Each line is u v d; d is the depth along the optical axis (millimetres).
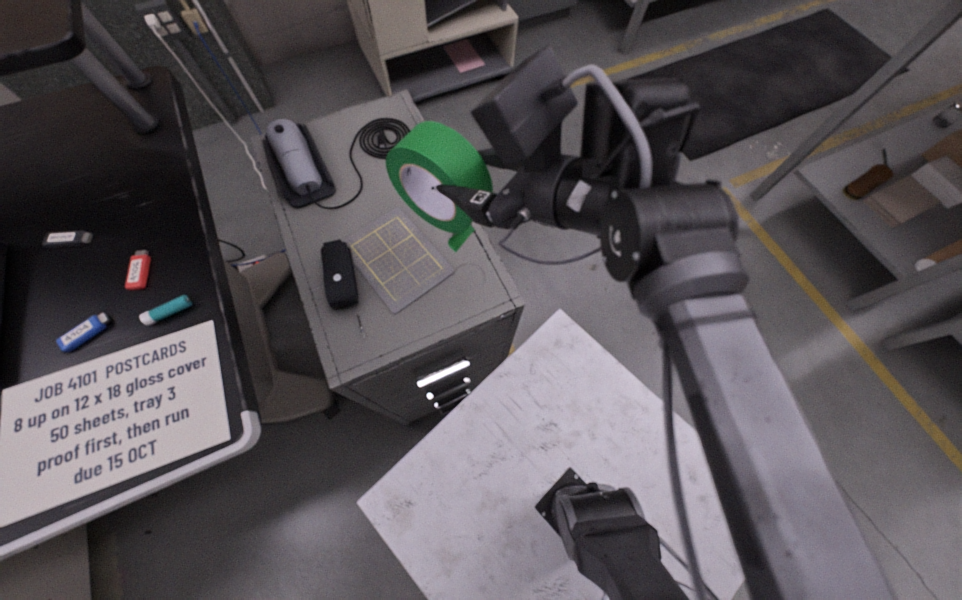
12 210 480
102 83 468
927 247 1332
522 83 252
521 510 520
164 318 428
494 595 483
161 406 390
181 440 378
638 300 212
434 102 1871
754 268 1540
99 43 508
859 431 1301
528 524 514
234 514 1176
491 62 1883
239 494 1197
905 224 1368
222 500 1190
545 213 310
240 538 1152
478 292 645
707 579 493
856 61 2030
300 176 678
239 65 1629
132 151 520
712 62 2008
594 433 560
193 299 437
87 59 445
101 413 387
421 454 546
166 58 1501
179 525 1162
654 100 215
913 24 2169
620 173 238
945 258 1254
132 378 401
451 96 1888
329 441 1262
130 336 419
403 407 940
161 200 489
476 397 578
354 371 590
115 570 1116
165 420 385
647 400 580
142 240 466
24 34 384
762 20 2161
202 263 455
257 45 1870
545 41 2061
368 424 1284
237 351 424
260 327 1293
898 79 1989
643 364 1380
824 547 140
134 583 1105
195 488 1202
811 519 144
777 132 1830
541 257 1544
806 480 151
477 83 1927
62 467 367
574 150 1766
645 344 1409
